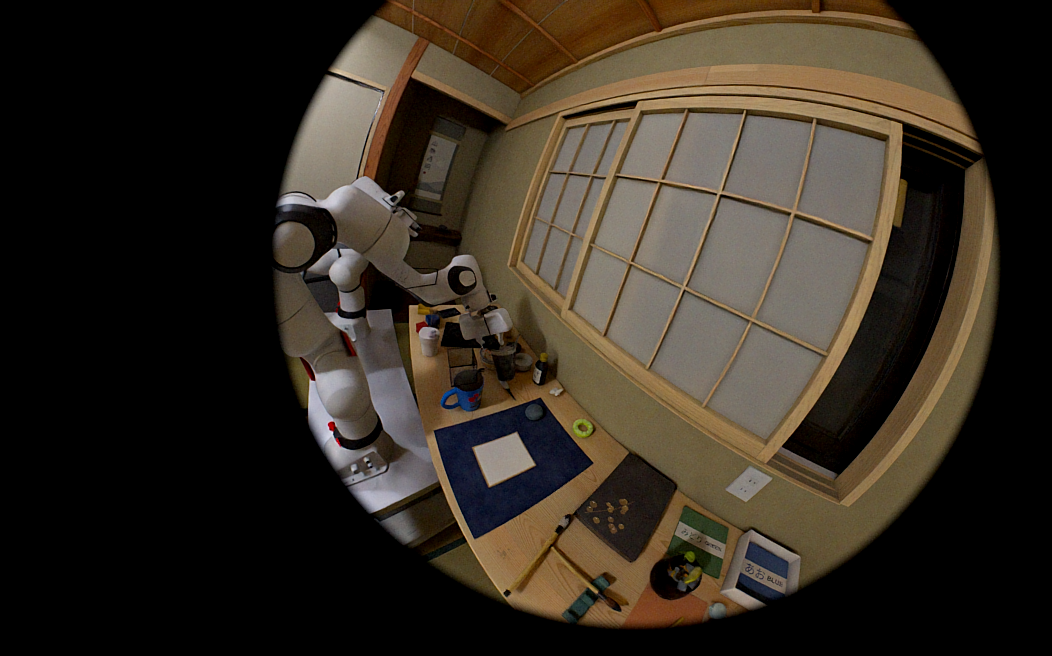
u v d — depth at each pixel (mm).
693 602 131
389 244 259
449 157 1653
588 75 856
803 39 329
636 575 189
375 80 542
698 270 488
